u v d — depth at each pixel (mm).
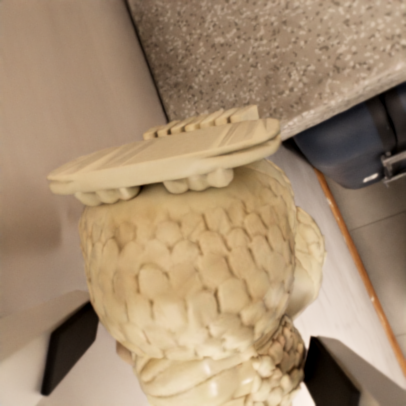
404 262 991
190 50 281
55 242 148
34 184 151
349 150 477
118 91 244
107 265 82
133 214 83
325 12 236
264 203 85
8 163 144
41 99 175
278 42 250
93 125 204
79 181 82
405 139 474
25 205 143
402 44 216
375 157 548
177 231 77
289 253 86
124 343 85
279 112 248
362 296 864
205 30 276
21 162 150
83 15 245
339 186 1073
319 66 237
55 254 146
